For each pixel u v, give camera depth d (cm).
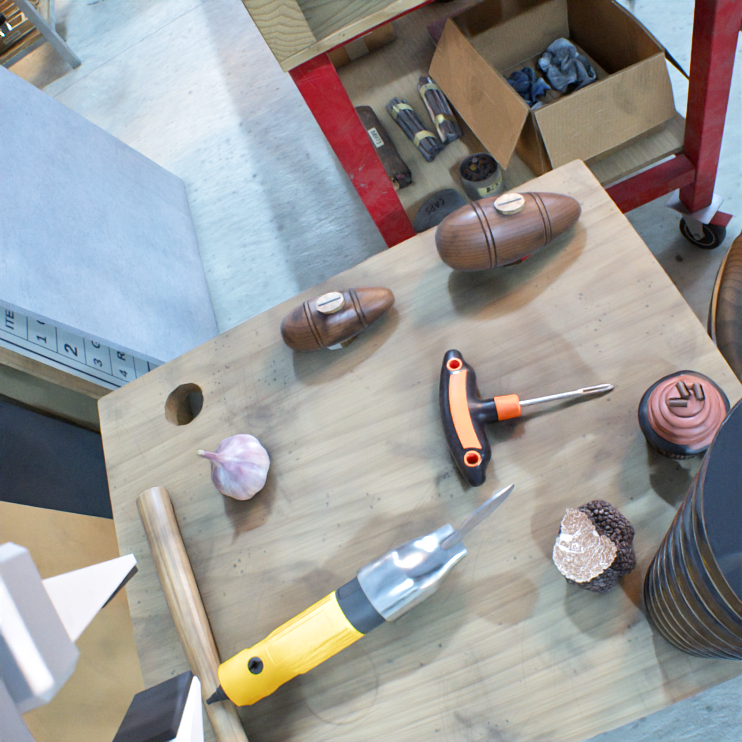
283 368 61.7
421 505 52.0
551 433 50.6
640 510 46.0
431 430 54.2
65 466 120.2
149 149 210.7
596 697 42.0
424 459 53.4
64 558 96.3
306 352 61.5
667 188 111.9
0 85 140.6
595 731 41.1
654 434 44.1
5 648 5.5
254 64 210.1
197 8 241.2
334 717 47.5
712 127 100.3
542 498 48.9
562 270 55.8
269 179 183.3
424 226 119.5
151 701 12.8
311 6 64.5
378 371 58.1
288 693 49.4
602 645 43.3
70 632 7.7
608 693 41.8
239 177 188.2
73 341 133.0
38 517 96.3
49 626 6.2
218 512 58.0
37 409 125.3
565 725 41.9
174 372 66.2
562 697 42.8
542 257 56.9
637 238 54.5
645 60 96.9
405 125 132.3
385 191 92.2
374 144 128.7
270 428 59.6
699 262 130.1
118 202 158.8
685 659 41.0
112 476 63.8
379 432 55.7
